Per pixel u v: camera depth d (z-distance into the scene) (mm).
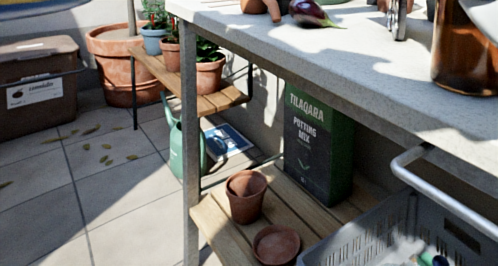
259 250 1003
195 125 1122
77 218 1427
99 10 2470
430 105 431
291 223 1103
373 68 542
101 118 2128
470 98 454
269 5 781
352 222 884
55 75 1899
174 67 1630
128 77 2186
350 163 1199
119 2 2538
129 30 2310
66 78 2019
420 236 1021
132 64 1948
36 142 1905
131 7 2278
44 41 2091
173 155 1636
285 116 1295
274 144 1743
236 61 1969
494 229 329
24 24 2241
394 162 414
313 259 812
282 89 1653
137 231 1357
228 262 975
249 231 1071
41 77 1866
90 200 1508
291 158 1286
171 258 1252
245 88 1917
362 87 487
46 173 1676
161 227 1372
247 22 795
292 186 1259
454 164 443
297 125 1239
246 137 1951
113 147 1853
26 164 1745
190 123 1110
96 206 1477
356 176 1334
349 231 876
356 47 640
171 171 1665
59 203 1504
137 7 2615
